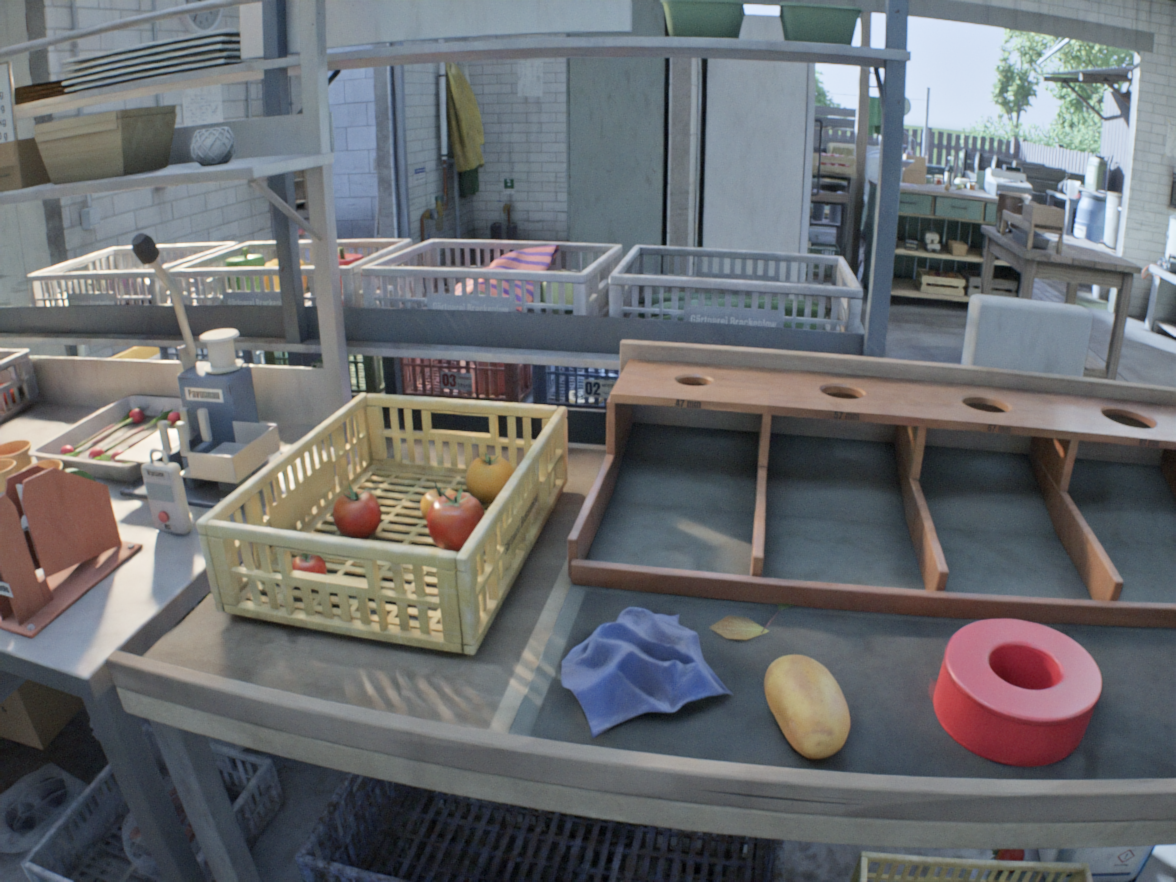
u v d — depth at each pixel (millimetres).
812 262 1518
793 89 4039
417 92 5611
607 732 692
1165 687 695
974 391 1091
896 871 1178
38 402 1492
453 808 1437
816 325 1348
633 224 4209
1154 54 5303
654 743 679
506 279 1348
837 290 1251
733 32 1124
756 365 1175
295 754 698
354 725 664
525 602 892
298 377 1338
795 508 1068
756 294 1285
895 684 740
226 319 1437
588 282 1341
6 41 2484
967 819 582
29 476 838
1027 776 612
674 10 1114
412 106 5570
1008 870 1128
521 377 1861
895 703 715
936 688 708
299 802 1426
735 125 4176
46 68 2417
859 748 663
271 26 1180
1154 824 553
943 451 1154
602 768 626
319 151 1148
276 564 928
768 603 871
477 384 1826
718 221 4396
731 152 4236
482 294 1446
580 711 717
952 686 664
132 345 1465
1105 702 687
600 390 1773
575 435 1804
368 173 8300
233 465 1047
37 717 1455
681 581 880
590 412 1776
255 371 1351
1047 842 578
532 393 1930
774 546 985
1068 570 912
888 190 1109
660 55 1275
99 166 1063
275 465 930
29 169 1125
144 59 1249
